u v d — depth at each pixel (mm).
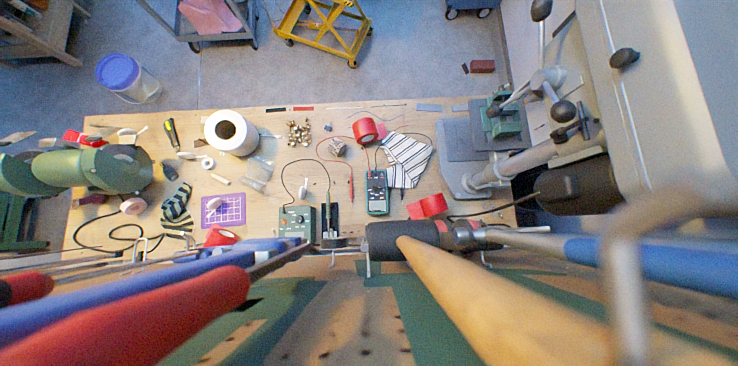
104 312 64
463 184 831
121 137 768
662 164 242
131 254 848
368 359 128
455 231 341
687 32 228
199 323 87
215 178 880
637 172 266
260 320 192
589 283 250
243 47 2018
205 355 141
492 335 56
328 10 2069
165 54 2018
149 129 931
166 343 72
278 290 284
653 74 246
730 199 209
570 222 1322
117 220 870
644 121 256
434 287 106
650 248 130
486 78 1933
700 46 225
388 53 1987
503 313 59
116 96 1956
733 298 98
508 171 596
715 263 102
